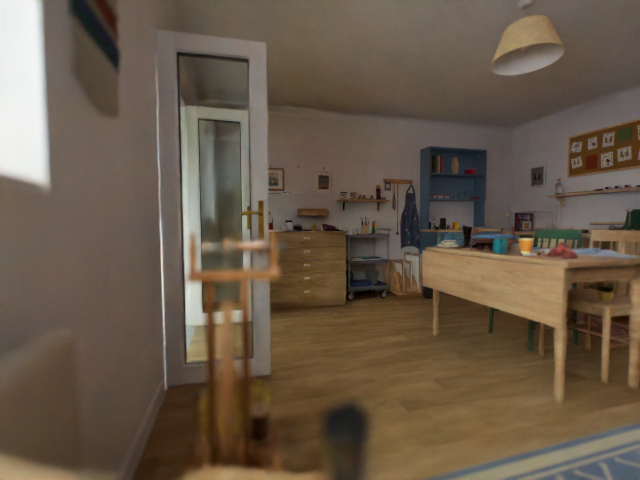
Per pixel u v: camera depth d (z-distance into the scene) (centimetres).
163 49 174.2
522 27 200.8
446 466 122.0
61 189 75.0
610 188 358.0
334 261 363.3
